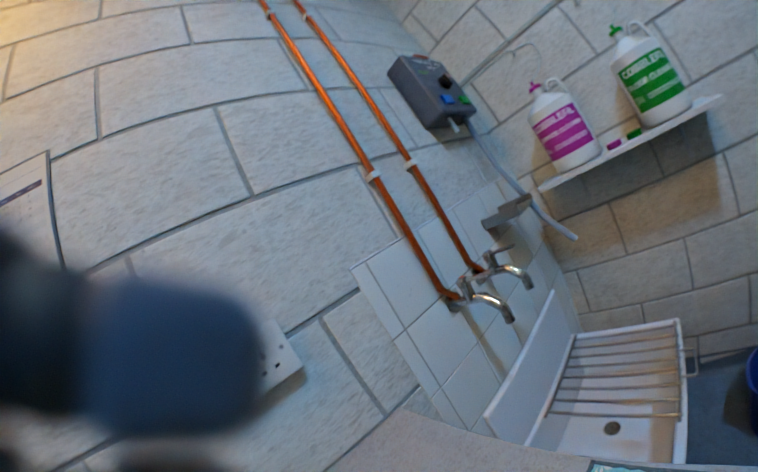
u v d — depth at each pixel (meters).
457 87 0.745
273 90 0.477
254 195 0.401
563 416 0.639
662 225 0.568
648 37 0.320
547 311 0.749
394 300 0.471
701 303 0.495
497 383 0.549
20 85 0.158
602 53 0.505
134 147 0.300
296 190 0.441
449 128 0.782
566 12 0.509
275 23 0.517
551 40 0.597
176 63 0.369
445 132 0.759
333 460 0.325
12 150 0.156
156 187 0.311
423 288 0.515
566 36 0.555
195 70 0.390
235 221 0.369
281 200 0.421
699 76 0.308
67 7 0.208
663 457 0.301
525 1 0.576
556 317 0.777
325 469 0.316
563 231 0.650
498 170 0.752
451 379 0.482
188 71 0.381
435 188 0.639
